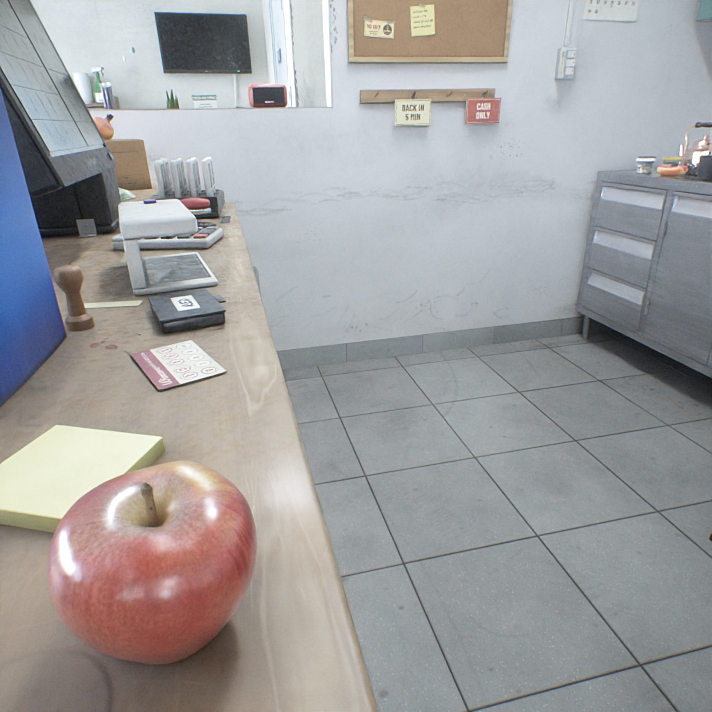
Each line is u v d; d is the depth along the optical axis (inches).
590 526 60.33
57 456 12.03
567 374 96.31
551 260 105.86
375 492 66.61
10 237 16.32
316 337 100.09
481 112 89.70
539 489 66.51
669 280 86.21
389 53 83.63
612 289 99.62
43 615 8.58
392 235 95.86
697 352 82.62
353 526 61.10
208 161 44.93
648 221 89.04
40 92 25.90
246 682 7.46
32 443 12.55
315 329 99.40
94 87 169.65
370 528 60.74
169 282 25.74
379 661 45.76
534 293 107.92
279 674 7.56
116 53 172.41
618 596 51.50
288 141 85.52
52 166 23.03
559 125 95.40
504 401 87.53
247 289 25.47
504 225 100.43
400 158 90.86
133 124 79.47
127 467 11.57
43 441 12.62
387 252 96.89
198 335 19.95
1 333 15.36
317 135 86.22
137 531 6.97
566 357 103.20
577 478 68.40
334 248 94.21
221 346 18.89
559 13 87.98
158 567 6.57
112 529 7.02
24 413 14.71
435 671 44.84
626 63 93.97
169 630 6.59
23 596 8.94
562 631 48.12
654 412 83.28
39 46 29.48
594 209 101.49
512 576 53.95
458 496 65.57
